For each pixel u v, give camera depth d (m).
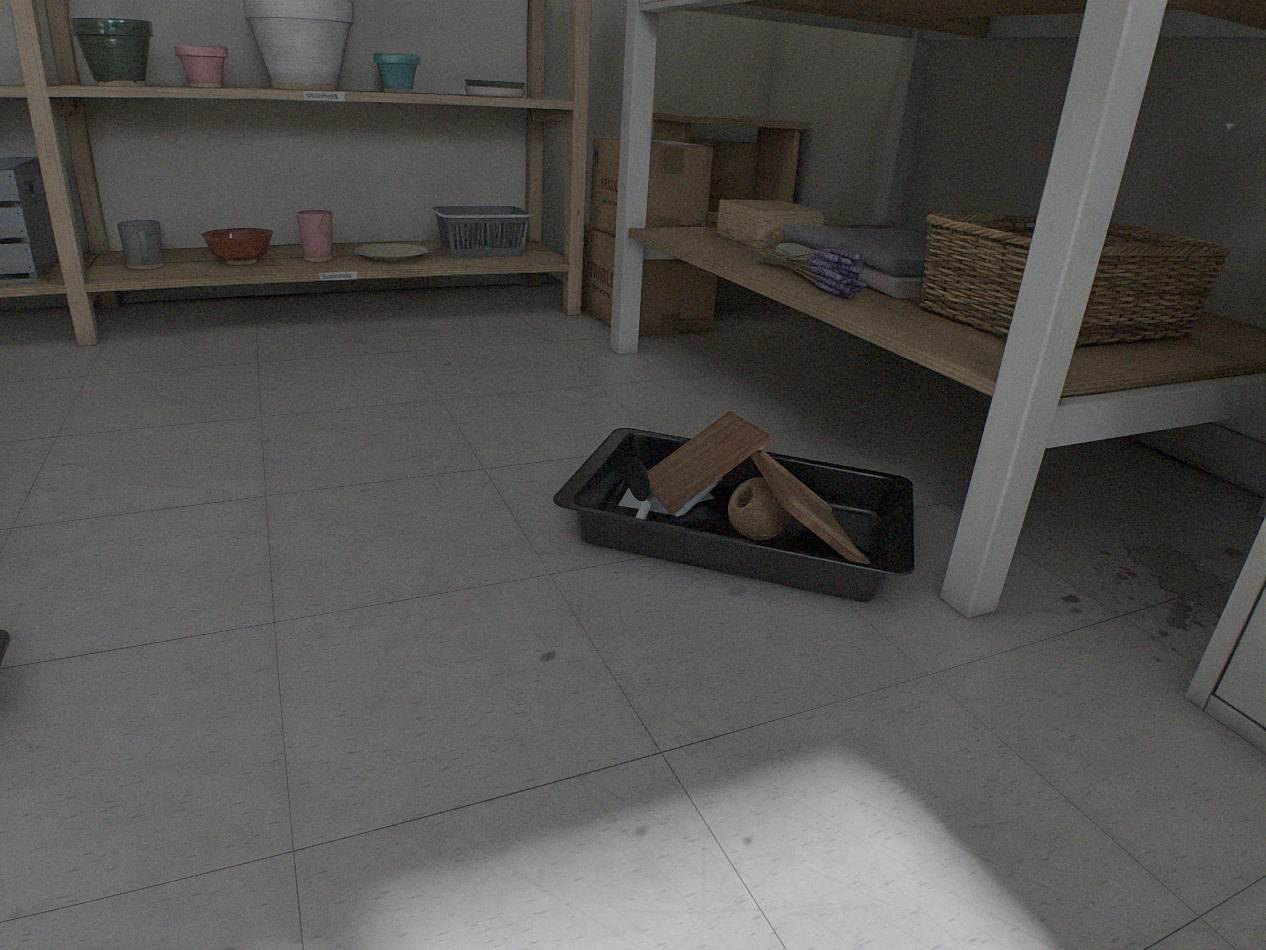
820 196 2.233
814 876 0.596
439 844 0.604
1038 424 0.819
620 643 0.842
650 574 0.966
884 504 1.116
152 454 1.182
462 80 2.039
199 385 1.453
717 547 0.954
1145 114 1.369
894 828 0.640
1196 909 0.577
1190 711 0.784
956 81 1.743
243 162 1.920
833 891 0.585
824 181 2.208
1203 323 1.189
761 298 2.337
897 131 1.807
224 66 1.819
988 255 0.998
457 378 1.559
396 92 1.781
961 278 1.048
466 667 0.793
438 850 0.599
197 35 1.772
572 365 1.671
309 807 0.626
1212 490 1.285
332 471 1.166
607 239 1.905
